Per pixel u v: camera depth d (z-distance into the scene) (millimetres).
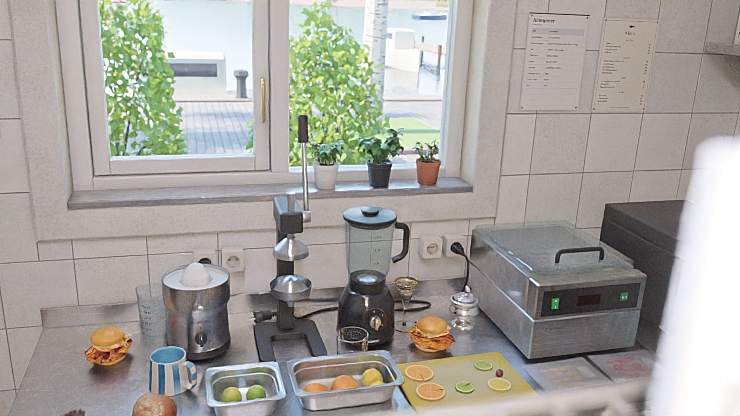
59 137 1722
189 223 1876
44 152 1717
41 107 1683
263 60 1925
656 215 2098
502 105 2020
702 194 133
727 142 2309
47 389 1571
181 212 1865
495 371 1708
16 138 1697
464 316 1921
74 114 1815
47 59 1655
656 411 149
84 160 1859
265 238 1963
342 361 1655
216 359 1735
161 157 1951
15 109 1675
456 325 1953
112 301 1898
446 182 2110
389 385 1535
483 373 1697
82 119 1824
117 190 1891
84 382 1607
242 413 1472
